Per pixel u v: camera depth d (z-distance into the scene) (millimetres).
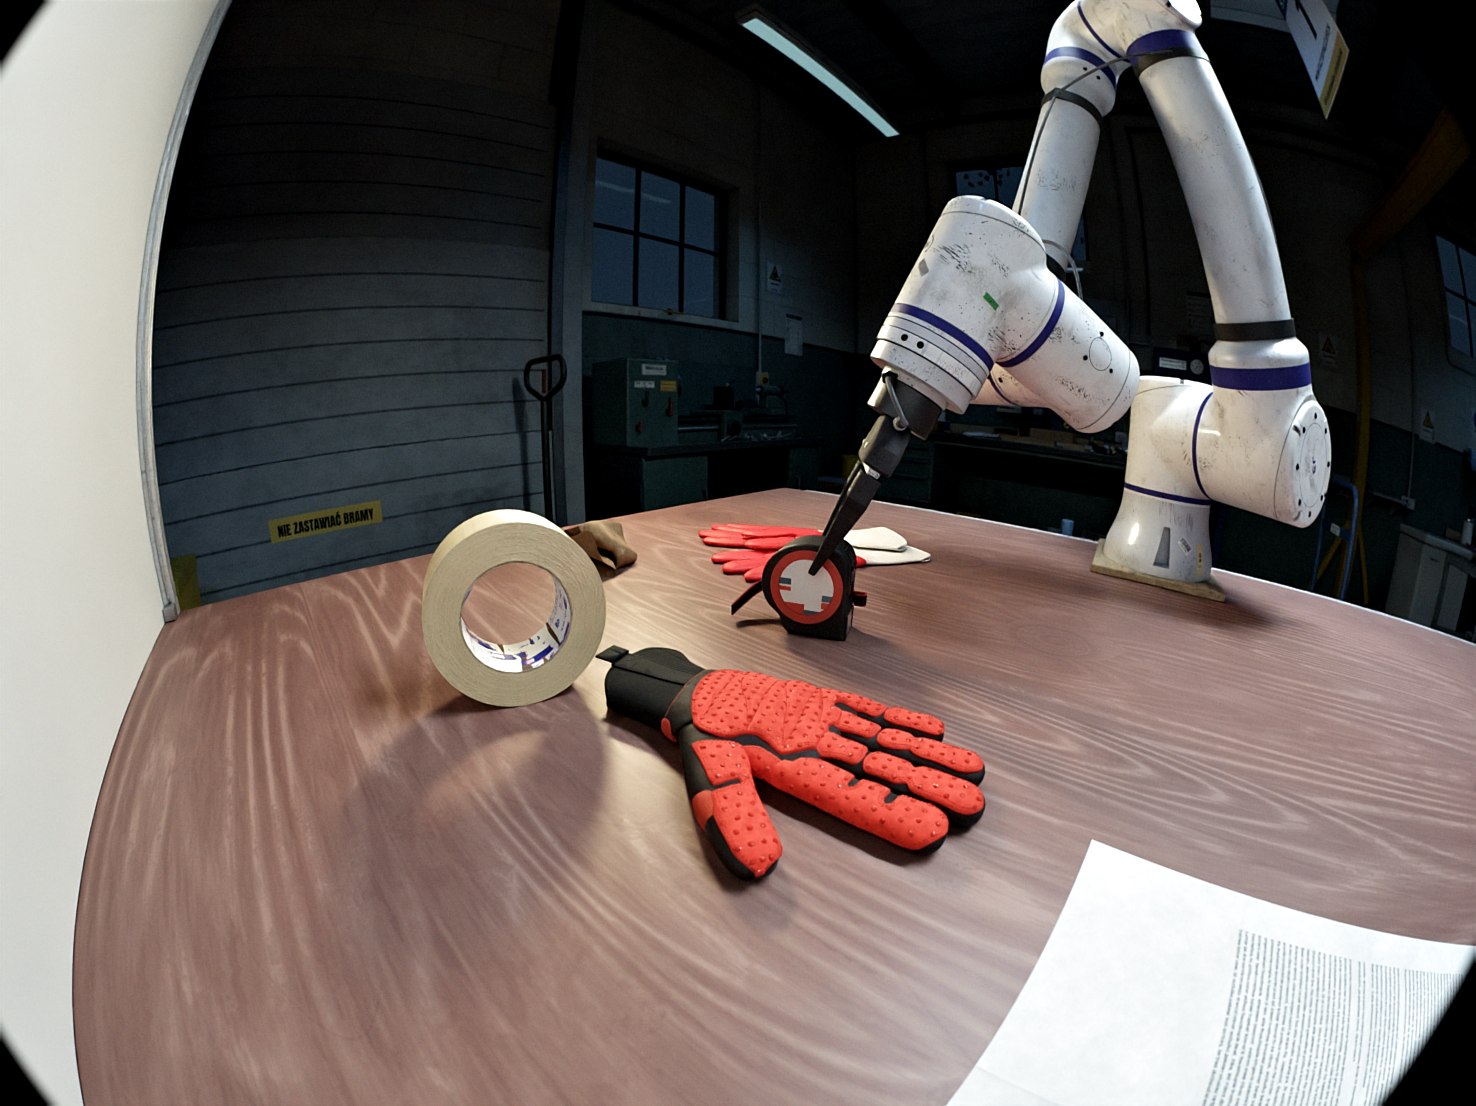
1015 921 172
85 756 148
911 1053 122
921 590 595
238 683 326
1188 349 2576
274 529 1586
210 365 1290
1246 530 2476
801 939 180
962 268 344
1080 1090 85
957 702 357
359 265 1646
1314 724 228
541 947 171
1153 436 586
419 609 517
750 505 1094
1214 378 441
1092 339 350
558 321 2327
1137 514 629
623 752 309
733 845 214
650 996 154
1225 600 519
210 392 1315
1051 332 352
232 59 870
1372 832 104
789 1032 138
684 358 3166
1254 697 292
